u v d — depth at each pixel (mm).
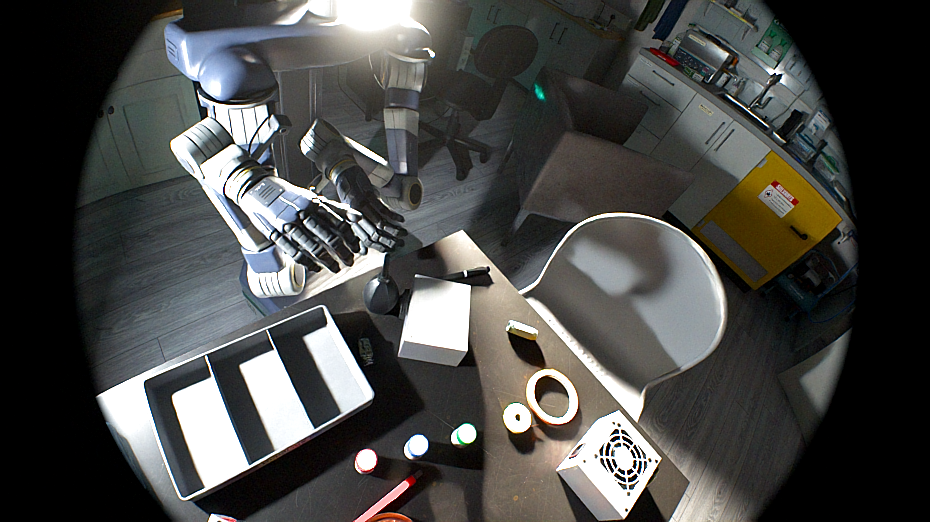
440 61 2279
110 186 1299
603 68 2859
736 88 2171
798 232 1809
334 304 577
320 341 529
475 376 571
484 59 1512
